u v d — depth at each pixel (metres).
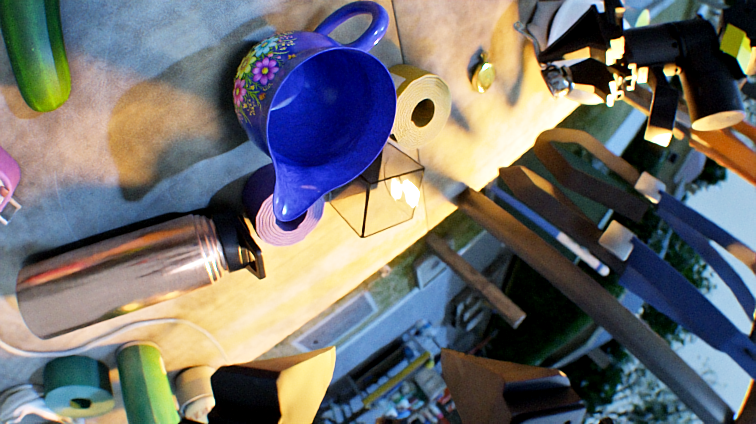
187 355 0.393
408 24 0.306
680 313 0.300
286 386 0.105
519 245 0.497
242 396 0.098
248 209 0.300
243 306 0.409
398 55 0.324
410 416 3.552
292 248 0.403
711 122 0.182
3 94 0.116
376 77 0.201
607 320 0.380
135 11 0.157
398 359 3.515
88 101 0.169
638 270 0.350
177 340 0.365
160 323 0.331
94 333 0.270
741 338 0.203
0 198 0.127
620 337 0.367
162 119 0.218
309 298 0.493
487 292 1.814
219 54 0.218
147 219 0.256
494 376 0.102
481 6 0.345
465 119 0.465
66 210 0.195
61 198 0.188
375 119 0.225
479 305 4.322
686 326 0.286
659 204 0.398
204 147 0.257
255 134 0.190
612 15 0.193
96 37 0.149
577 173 0.495
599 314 0.392
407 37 0.316
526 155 2.186
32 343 0.212
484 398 0.108
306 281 0.462
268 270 0.399
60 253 0.206
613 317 0.374
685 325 0.288
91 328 0.265
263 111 0.167
